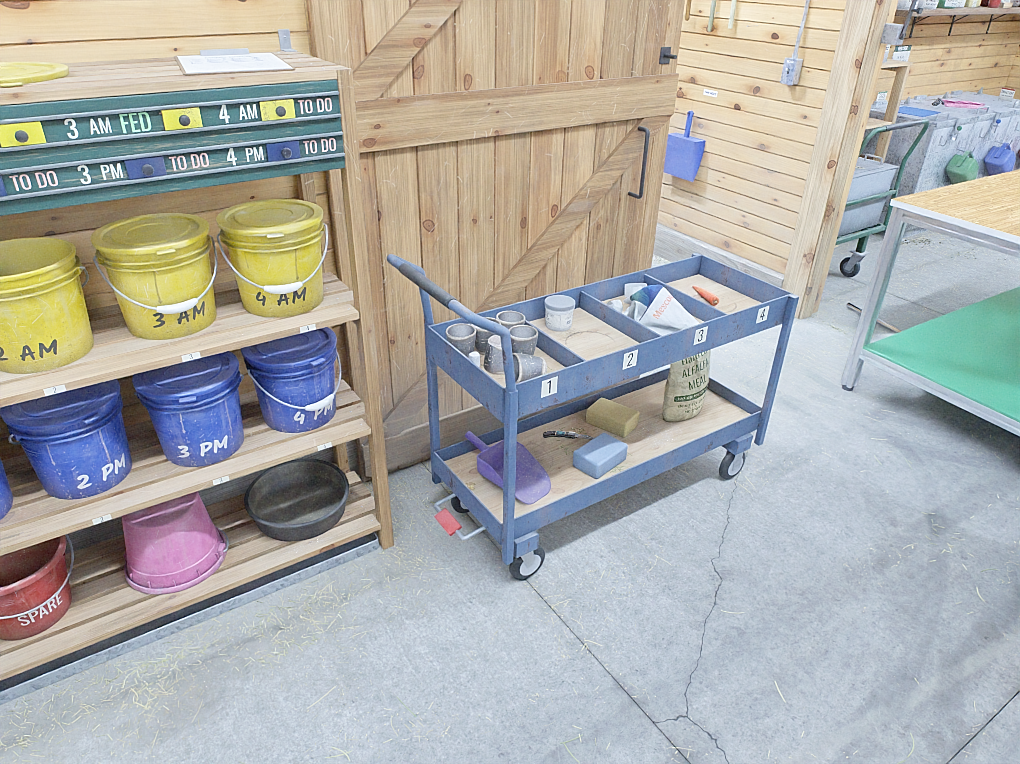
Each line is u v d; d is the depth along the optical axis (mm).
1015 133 5206
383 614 2087
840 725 1809
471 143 2215
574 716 1819
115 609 1949
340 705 1832
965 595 2189
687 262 2573
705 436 2404
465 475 2276
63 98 1319
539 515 2088
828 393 3198
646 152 2540
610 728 1793
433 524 2420
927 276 4415
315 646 1986
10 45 1551
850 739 1777
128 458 1857
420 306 2380
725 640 2031
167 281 1646
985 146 5038
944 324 3289
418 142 2096
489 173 2299
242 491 2386
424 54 2007
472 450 2387
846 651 2005
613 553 2319
